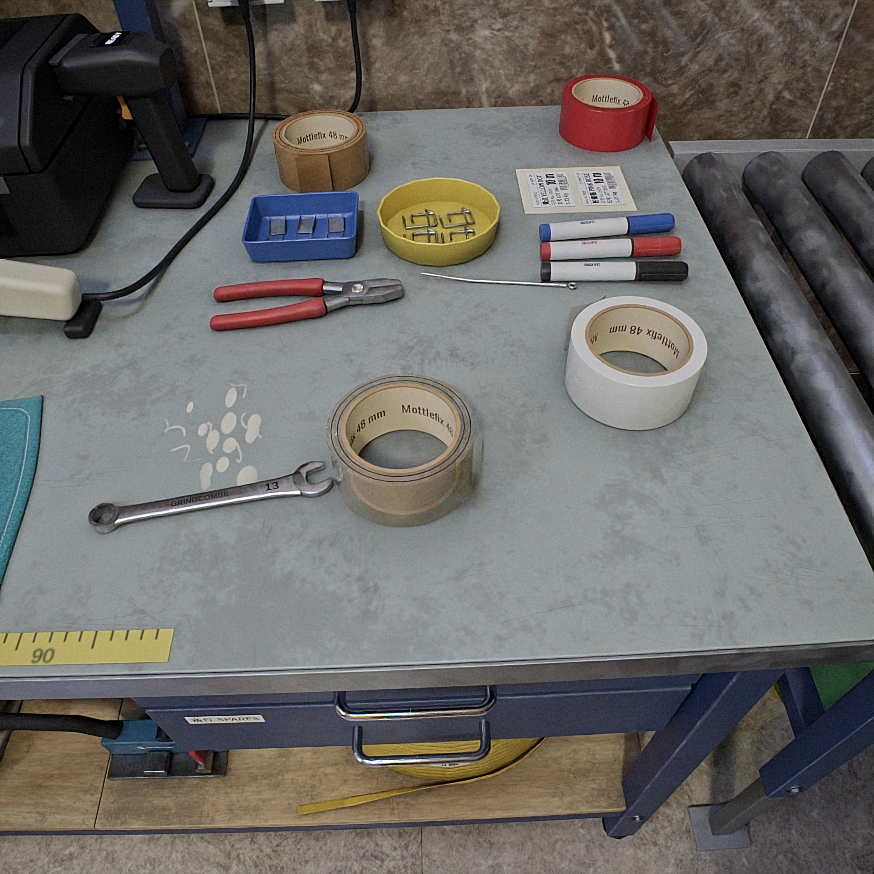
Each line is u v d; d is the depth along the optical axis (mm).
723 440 541
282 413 568
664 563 474
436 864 1011
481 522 498
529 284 664
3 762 952
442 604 458
